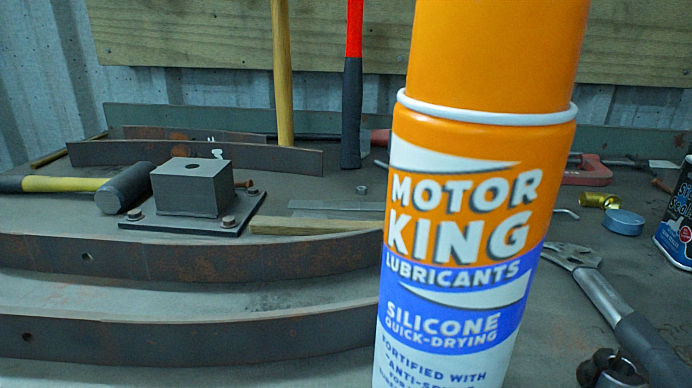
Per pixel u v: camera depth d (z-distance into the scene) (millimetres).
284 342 278
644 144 743
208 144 631
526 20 133
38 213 486
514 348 302
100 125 907
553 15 134
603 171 623
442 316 186
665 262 417
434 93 157
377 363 242
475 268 171
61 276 371
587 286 352
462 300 179
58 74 834
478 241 165
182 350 270
